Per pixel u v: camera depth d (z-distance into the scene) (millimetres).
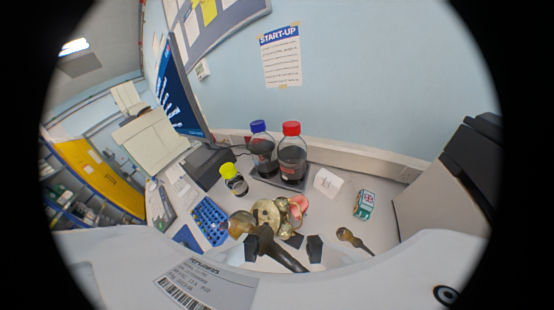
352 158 304
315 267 149
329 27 135
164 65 137
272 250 61
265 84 343
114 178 634
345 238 169
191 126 263
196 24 209
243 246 53
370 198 207
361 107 234
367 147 286
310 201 299
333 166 398
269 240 70
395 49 83
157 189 381
